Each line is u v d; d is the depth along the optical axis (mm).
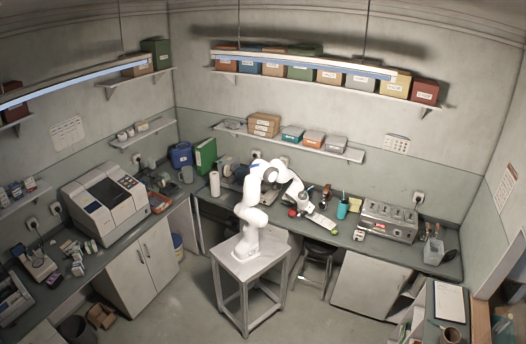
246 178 1700
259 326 2342
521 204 1167
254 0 2086
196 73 2696
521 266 1217
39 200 1821
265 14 2107
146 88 2582
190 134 3119
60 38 1646
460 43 1538
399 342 1786
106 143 2324
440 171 2010
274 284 2763
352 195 2494
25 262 1621
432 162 2014
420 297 1727
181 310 2451
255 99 2530
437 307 1417
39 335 1347
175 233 3010
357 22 1822
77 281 1635
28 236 1767
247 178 1695
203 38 2472
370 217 2065
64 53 1718
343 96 2140
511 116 1481
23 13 1293
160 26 2486
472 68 1568
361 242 2058
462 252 1878
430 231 2133
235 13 2215
